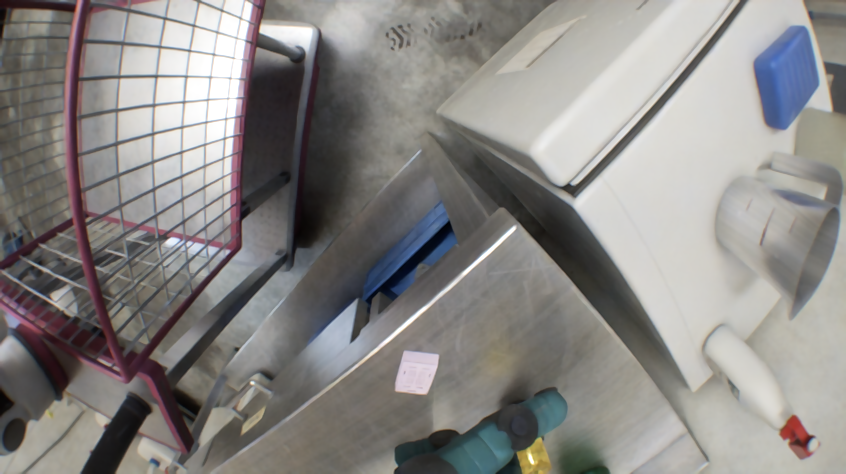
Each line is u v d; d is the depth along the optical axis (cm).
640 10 25.7
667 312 32.9
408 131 105.5
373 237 97.3
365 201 113.7
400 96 101.0
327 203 113.1
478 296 23.7
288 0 85.6
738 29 20.0
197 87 49.2
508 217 23.1
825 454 13.5
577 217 29.5
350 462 32.1
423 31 93.2
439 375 26.6
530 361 26.8
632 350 62.6
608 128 24.7
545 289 23.9
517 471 9.2
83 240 20.1
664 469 37.7
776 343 34.3
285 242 101.4
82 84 44.2
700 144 25.0
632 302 39.1
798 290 19.4
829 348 23.1
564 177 26.3
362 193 112.5
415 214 95.3
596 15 37.2
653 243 28.9
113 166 52.6
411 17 91.2
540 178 34.6
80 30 13.4
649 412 33.5
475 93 65.4
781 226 18.6
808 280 18.8
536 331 25.4
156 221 33.3
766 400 23.0
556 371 27.6
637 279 30.4
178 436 36.9
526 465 22.5
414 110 103.0
